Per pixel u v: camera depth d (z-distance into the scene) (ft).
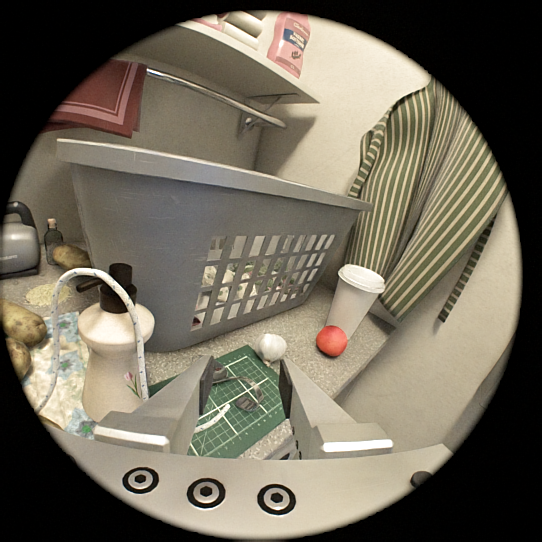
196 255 0.855
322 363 1.297
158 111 1.930
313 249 1.424
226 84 2.088
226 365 1.119
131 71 1.208
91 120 1.193
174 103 1.984
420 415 1.830
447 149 1.349
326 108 2.107
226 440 0.792
